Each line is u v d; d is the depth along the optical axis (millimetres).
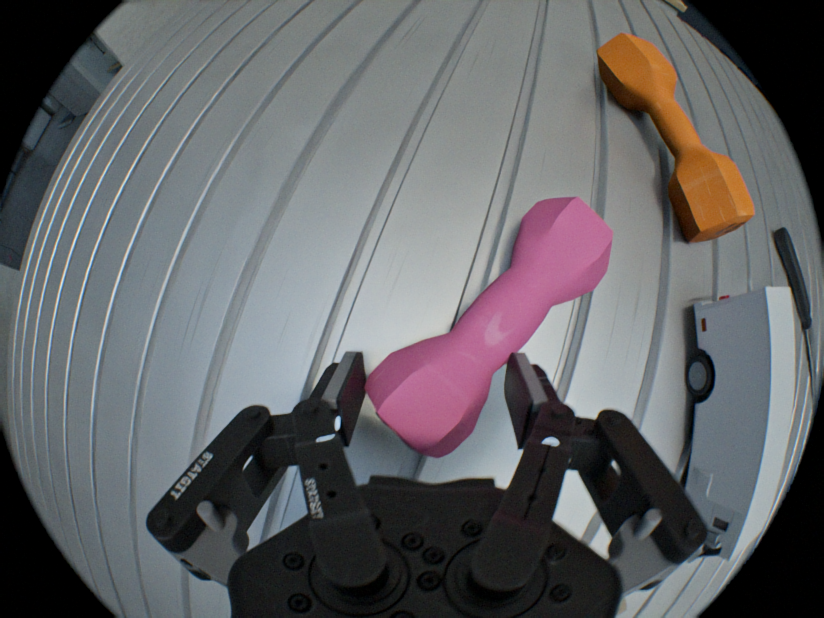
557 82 187
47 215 203
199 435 165
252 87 197
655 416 150
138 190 189
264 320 168
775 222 164
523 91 199
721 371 118
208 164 186
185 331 169
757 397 84
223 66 206
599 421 84
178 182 186
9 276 565
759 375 85
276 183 180
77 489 152
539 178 174
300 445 76
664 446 147
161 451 158
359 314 166
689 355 154
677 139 140
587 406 154
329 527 51
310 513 56
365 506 65
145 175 191
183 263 175
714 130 182
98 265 181
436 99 199
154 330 174
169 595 137
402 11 207
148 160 193
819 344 136
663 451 146
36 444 159
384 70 192
